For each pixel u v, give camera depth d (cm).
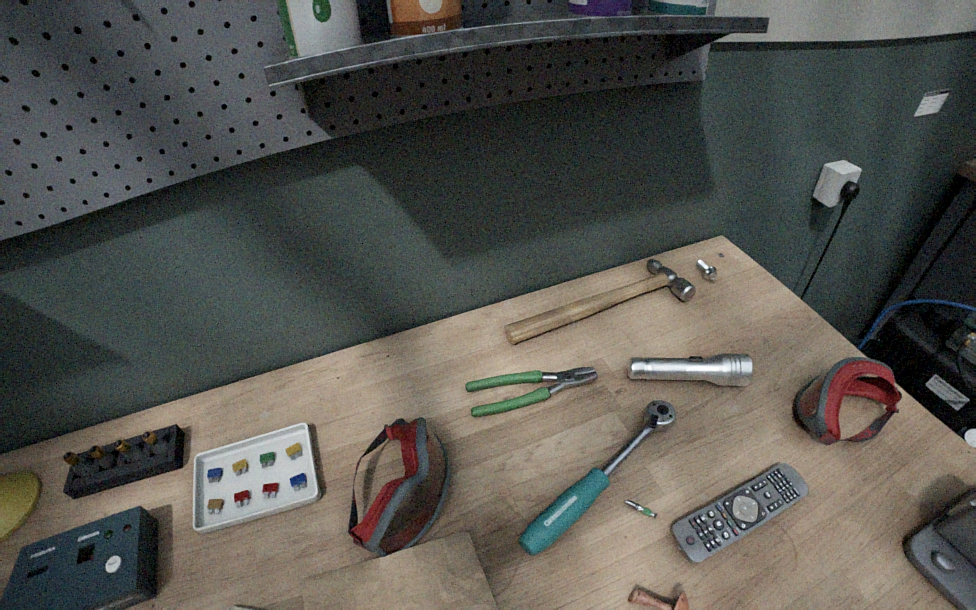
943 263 129.0
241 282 55.8
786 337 64.7
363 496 50.9
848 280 126.9
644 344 65.8
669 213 76.8
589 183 66.6
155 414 60.1
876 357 109.4
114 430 58.0
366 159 52.3
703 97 63.6
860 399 55.1
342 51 30.8
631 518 47.2
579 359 64.5
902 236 125.5
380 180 54.7
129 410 60.5
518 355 65.7
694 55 55.8
